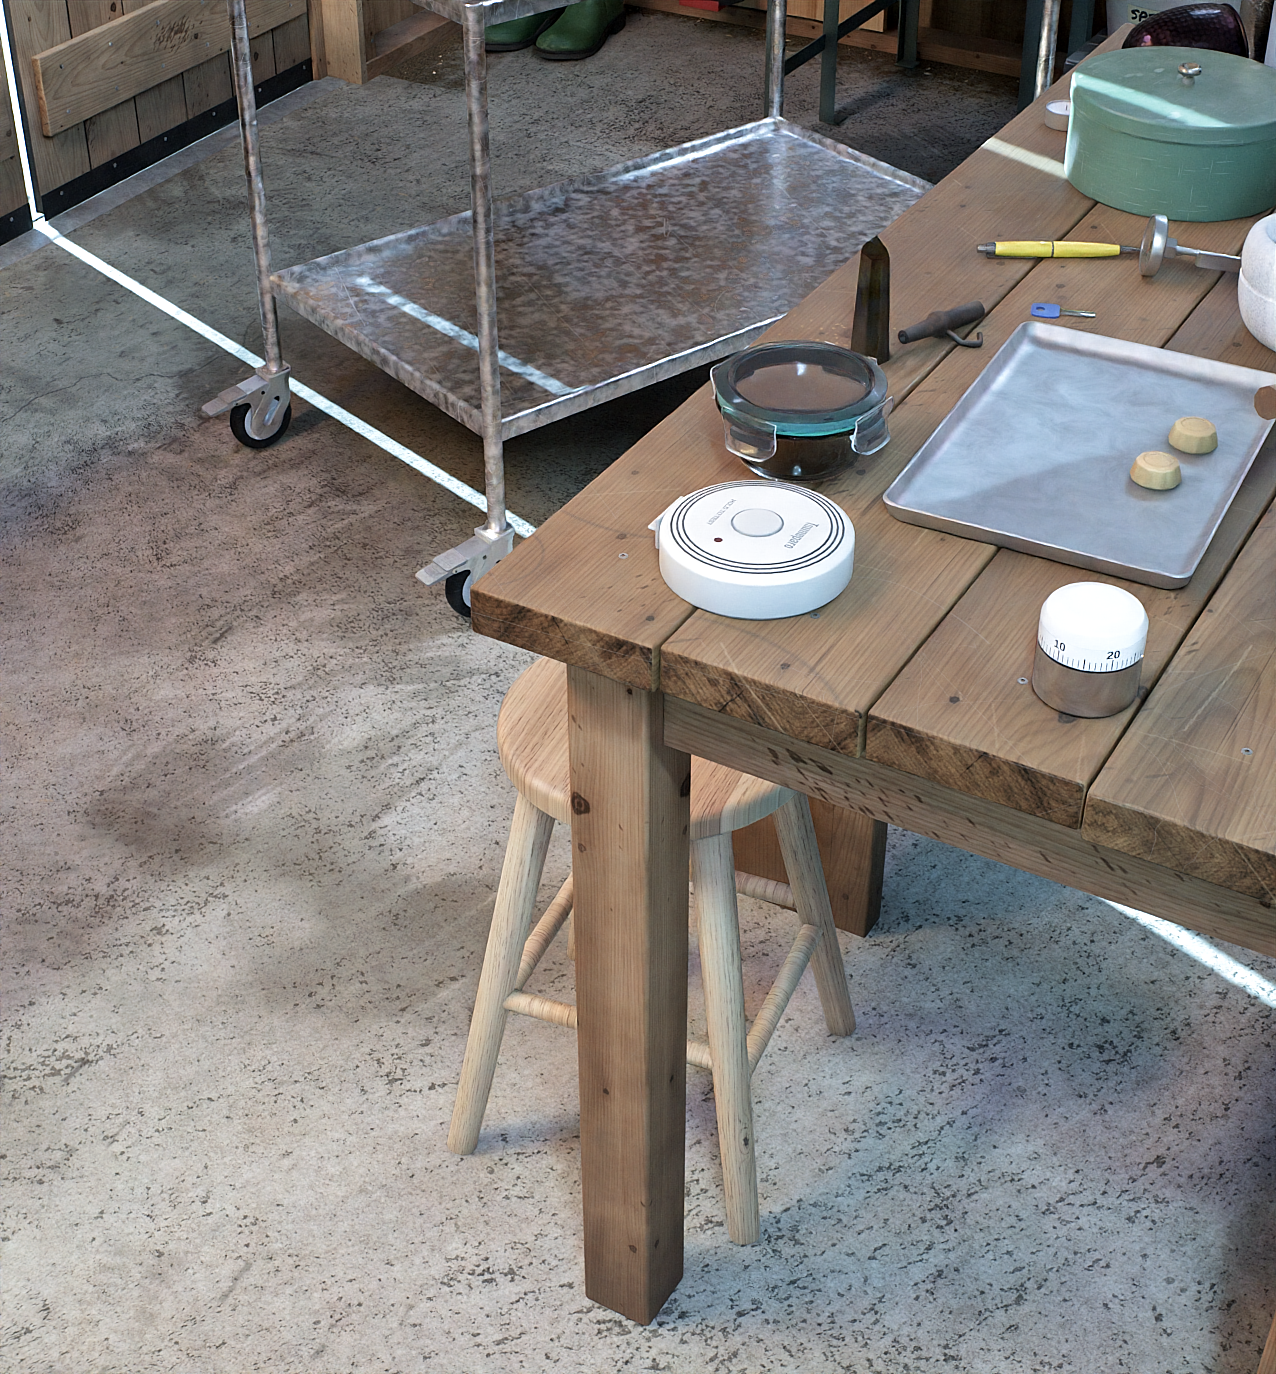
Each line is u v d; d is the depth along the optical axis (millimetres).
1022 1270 1835
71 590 2718
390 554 2777
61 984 2136
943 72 4177
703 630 1315
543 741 1736
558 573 1369
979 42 4211
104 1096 2012
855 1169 1931
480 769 2411
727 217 3042
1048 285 1701
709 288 2855
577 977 1589
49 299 3407
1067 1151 1944
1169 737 1223
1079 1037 2061
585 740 1450
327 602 2688
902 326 1644
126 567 2760
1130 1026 2071
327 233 3593
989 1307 1803
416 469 2952
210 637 2629
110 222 3648
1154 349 1578
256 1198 1910
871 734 1253
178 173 3818
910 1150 1948
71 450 3010
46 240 3588
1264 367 1586
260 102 4060
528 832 1758
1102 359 1589
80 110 3618
